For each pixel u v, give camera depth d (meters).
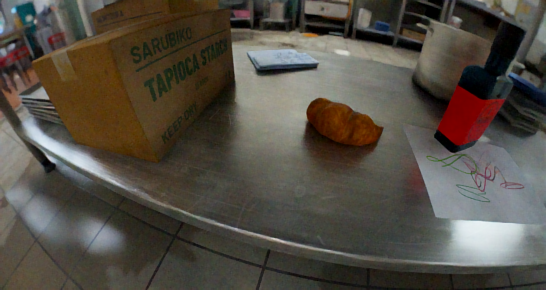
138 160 0.247
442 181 0.239
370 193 0.224
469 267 0.149
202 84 0.323
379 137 0.310
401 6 1.786
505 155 0.292
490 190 0.224
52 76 0.165
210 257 0.336
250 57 0.586
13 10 2.221
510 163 0.273
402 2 1.750
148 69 0.194
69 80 0.166
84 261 0.277
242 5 2.576
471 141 0.283
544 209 0.185
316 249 0.174
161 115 0.234
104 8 0.421
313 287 0.305
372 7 2.216
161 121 0.236
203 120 0.326
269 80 0.464
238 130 0.307
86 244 0.305
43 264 0.239
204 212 0.197
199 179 0.230
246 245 0.361
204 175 0.235
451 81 0.396
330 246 0.176
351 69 0.569
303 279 0.316
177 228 0.374
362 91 0.446
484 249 0.158
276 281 0.312
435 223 0.190
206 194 0.215
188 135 0.294
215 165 0.249
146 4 0.413
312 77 0.491
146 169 0.236
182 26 0.232
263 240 0.183
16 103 0.931
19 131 0.294
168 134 0.256
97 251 0.301
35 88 0.340
